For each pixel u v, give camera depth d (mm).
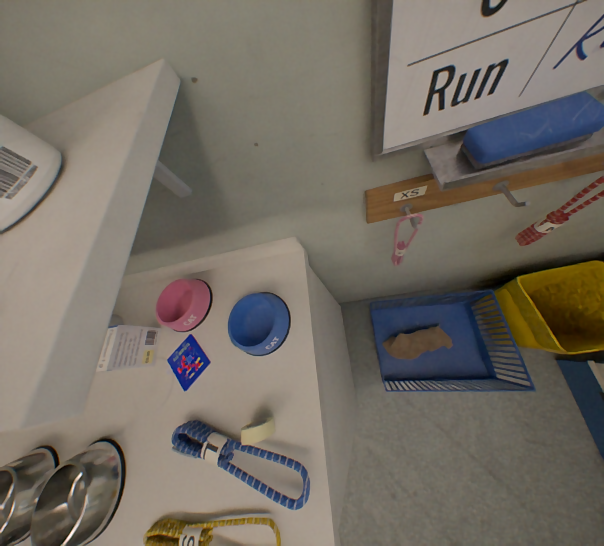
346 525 918
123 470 402
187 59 174
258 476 344
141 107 141
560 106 202
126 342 431
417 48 172
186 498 359
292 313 436
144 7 147
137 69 176
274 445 355
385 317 1198
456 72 191
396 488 921
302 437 348
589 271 742
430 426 969
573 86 213
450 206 412
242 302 431
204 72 183
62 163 141
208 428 386
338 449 461
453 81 197
